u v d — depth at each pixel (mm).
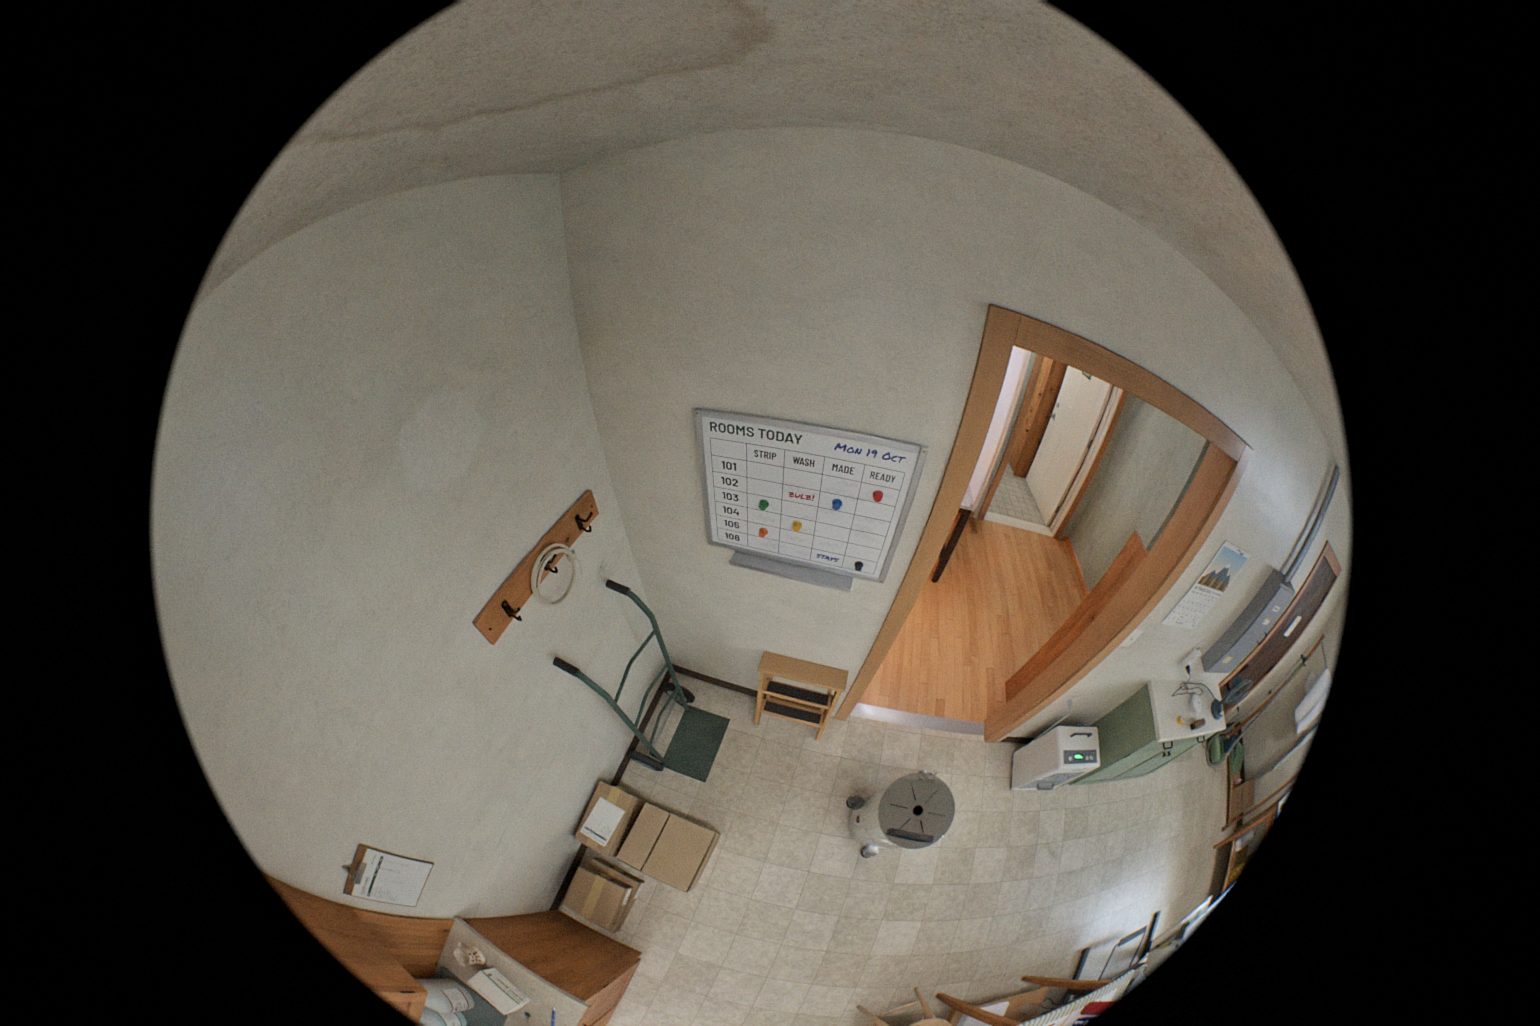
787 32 126
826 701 1657
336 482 369
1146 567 841
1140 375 477
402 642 545
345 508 397
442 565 653
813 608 1370
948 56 108
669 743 1872
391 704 496
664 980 789
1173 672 933
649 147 523
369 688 443
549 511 991
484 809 742
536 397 839
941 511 916
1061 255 432
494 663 837
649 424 1053
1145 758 966
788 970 868
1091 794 1274
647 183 590
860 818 1322
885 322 684
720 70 217
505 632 875
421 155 183
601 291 808
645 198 618
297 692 256
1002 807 1418
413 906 306
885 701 2045
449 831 580
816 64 194
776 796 1651
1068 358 552
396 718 504
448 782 626
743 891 1245
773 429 934
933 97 218
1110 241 346
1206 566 613
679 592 1585
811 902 1184
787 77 237
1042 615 2407
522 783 937
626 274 763
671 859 1201
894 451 864
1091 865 882
